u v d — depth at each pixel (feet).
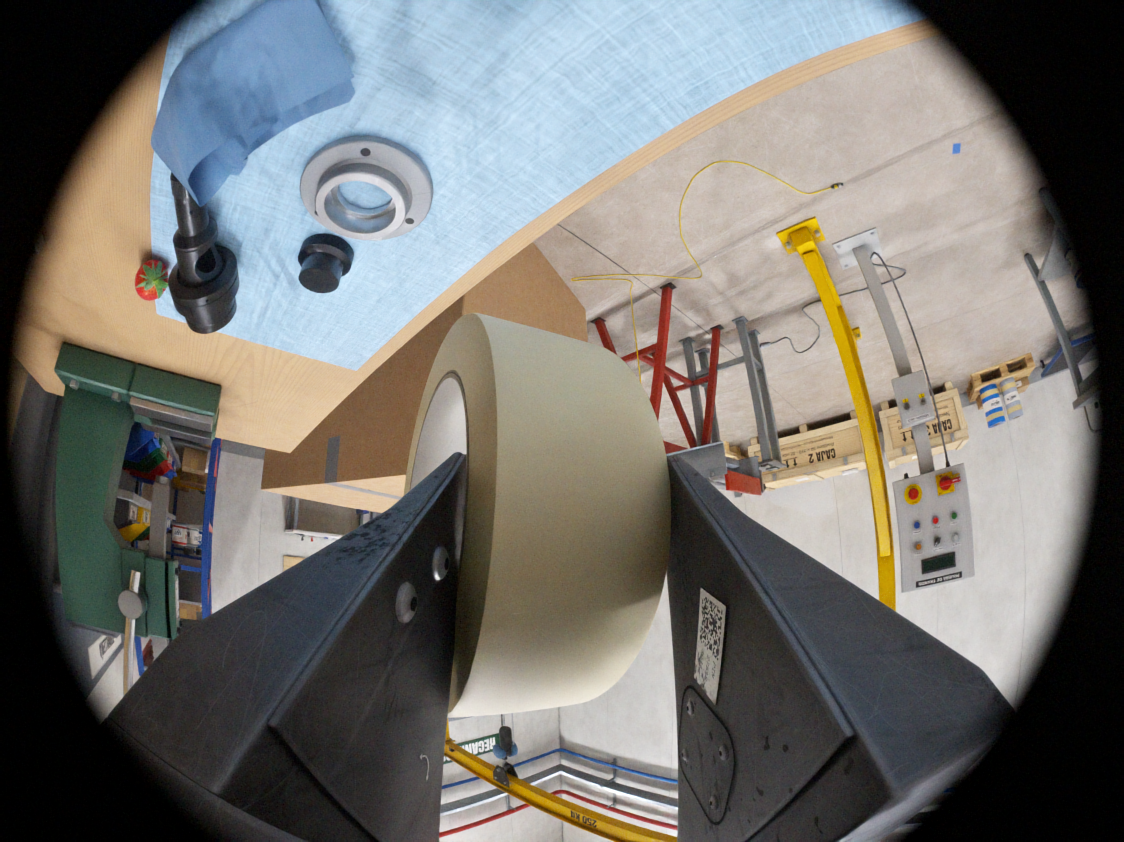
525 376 0.269
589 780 16.229
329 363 1.584
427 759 0.182
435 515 0.227
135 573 1.145
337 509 15.318
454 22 0.451
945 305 5.572
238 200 0.723
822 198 3.927
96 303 0.876
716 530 0.194
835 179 3.600
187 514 10.887
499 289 3.981
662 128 0.677
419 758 0.174
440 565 0.222
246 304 1.119
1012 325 5.672
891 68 1.998
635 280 5.767
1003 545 7.799
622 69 0.555
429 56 0.510
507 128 0.681
